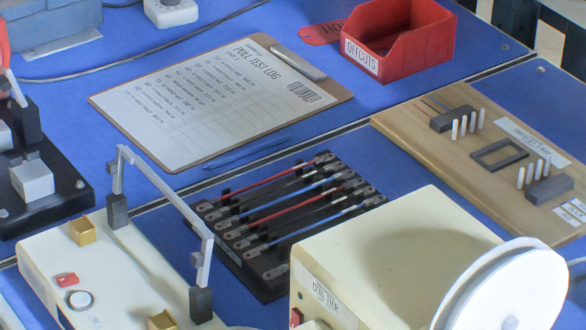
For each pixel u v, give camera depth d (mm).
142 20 1855
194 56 1762
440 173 1522
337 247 1111
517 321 1027
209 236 1189
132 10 1881
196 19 1850
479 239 1122
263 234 1394
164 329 1204
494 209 1456
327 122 1631
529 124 1634
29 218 1420
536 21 1927
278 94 1680
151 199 1490
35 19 1752
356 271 1084
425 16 1787
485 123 1608
